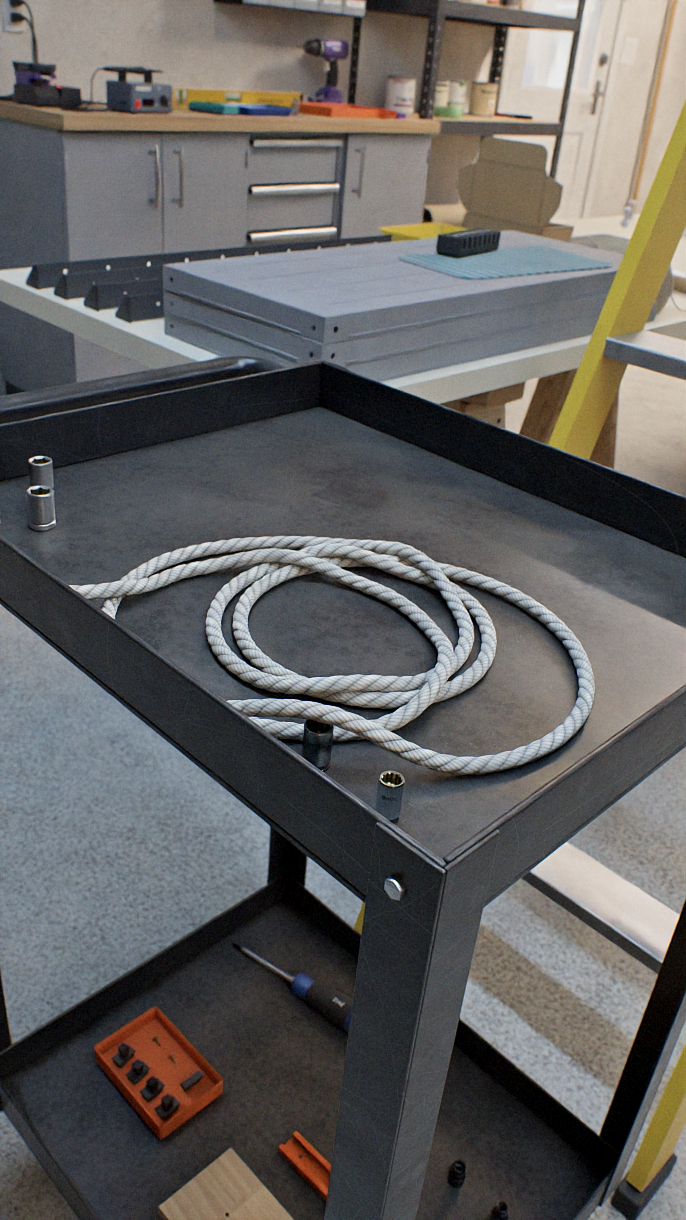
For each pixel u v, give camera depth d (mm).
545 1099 1046
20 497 733
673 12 4871
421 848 380
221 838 1587
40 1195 1080
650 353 1048
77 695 1892
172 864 1529
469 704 545
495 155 2040
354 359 1140
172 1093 1050
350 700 530
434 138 4150
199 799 1663
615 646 611
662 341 1083
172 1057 1083
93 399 859
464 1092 1086
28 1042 1058
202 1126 1028
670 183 1027
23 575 566
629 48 4813
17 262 2913
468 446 847
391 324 1161
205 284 1206
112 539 685
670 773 1824
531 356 1350
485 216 2103
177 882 1497
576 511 788
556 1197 991
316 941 1253
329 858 426
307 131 3061
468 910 402
